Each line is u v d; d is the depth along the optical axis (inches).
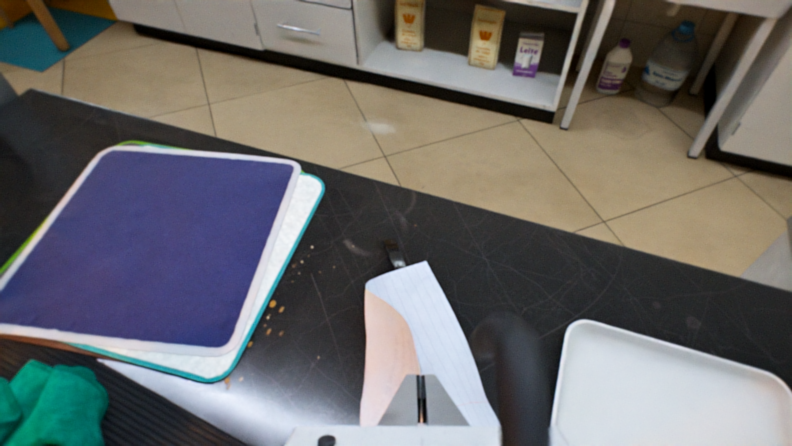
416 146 74.43
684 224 64.71
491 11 72.86
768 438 13.69
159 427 13.88
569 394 14.48
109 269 17.17
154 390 14.68
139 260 17.41
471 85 76.32
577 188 68.86
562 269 17.43
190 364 14.99
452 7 90.88
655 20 81.08
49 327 15.66
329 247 18.05
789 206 66.74
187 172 20.21
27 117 22.84
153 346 15.35
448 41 84.43
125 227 18.36
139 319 15.95
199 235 18.12
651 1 79.14
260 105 80.79
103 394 14.05
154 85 84.33
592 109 80.13
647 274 17.30
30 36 94.09
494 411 14.28
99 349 15.30
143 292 16.59
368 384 14.09
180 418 14.04
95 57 89.84
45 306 16.23
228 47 89.75
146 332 15.65
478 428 6.45
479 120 78.36
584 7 60.63
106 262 17.37
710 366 14.83
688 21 72.13
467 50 82.64
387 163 72.07
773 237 63.34
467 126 77.42
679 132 76.49
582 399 14.38
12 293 16.56
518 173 70.74
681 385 14.65
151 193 19.46
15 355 15.26
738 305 16.51
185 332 15.63
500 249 17.99
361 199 19.56
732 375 14.71
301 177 20.08
